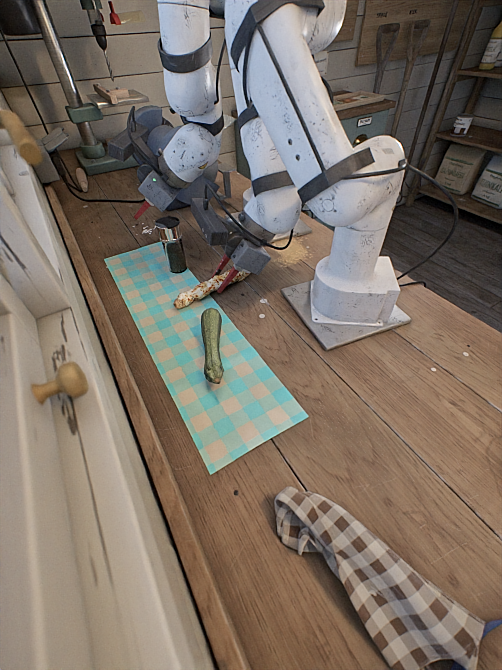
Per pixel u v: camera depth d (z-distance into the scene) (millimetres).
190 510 384
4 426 181
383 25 1683
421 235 2498
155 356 553
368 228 466
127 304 654
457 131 2344
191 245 809
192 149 592
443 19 1926
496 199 2376
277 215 514
